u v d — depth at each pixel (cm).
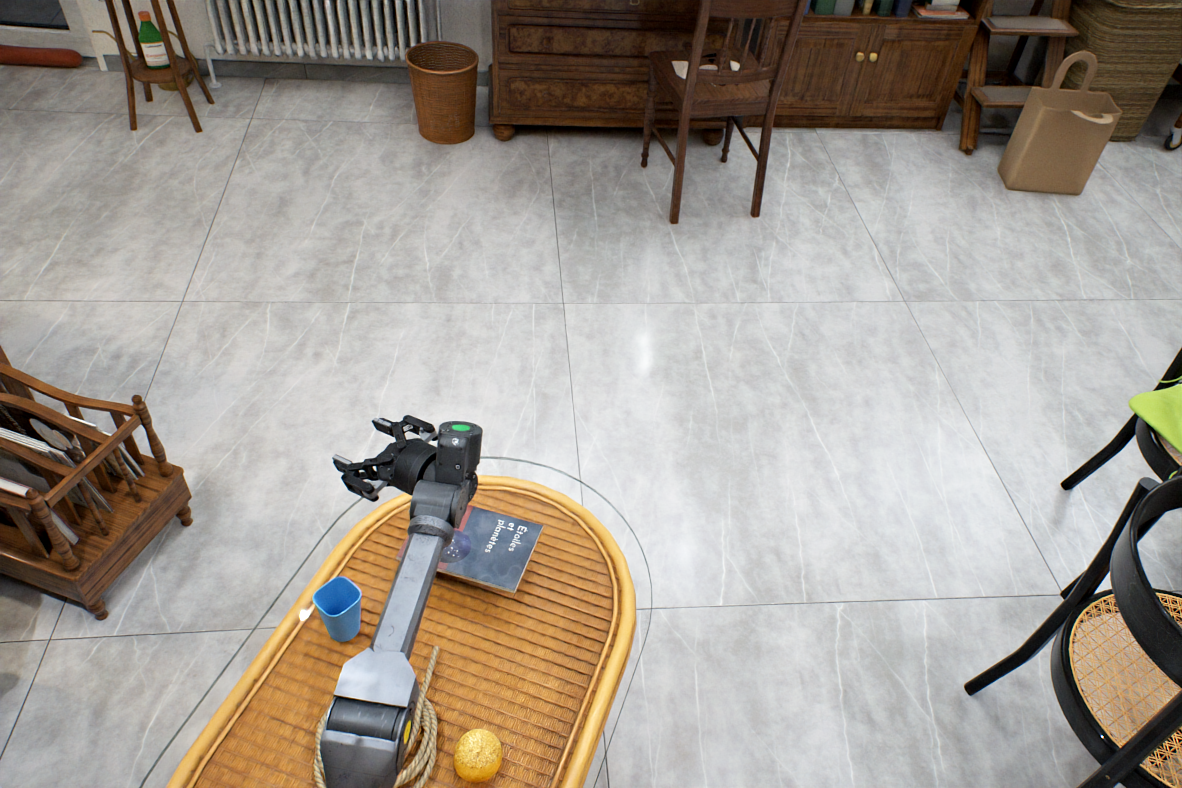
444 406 261.6
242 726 140.2
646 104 349.5
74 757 183.9
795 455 257.7
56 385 256.5
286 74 396.1
